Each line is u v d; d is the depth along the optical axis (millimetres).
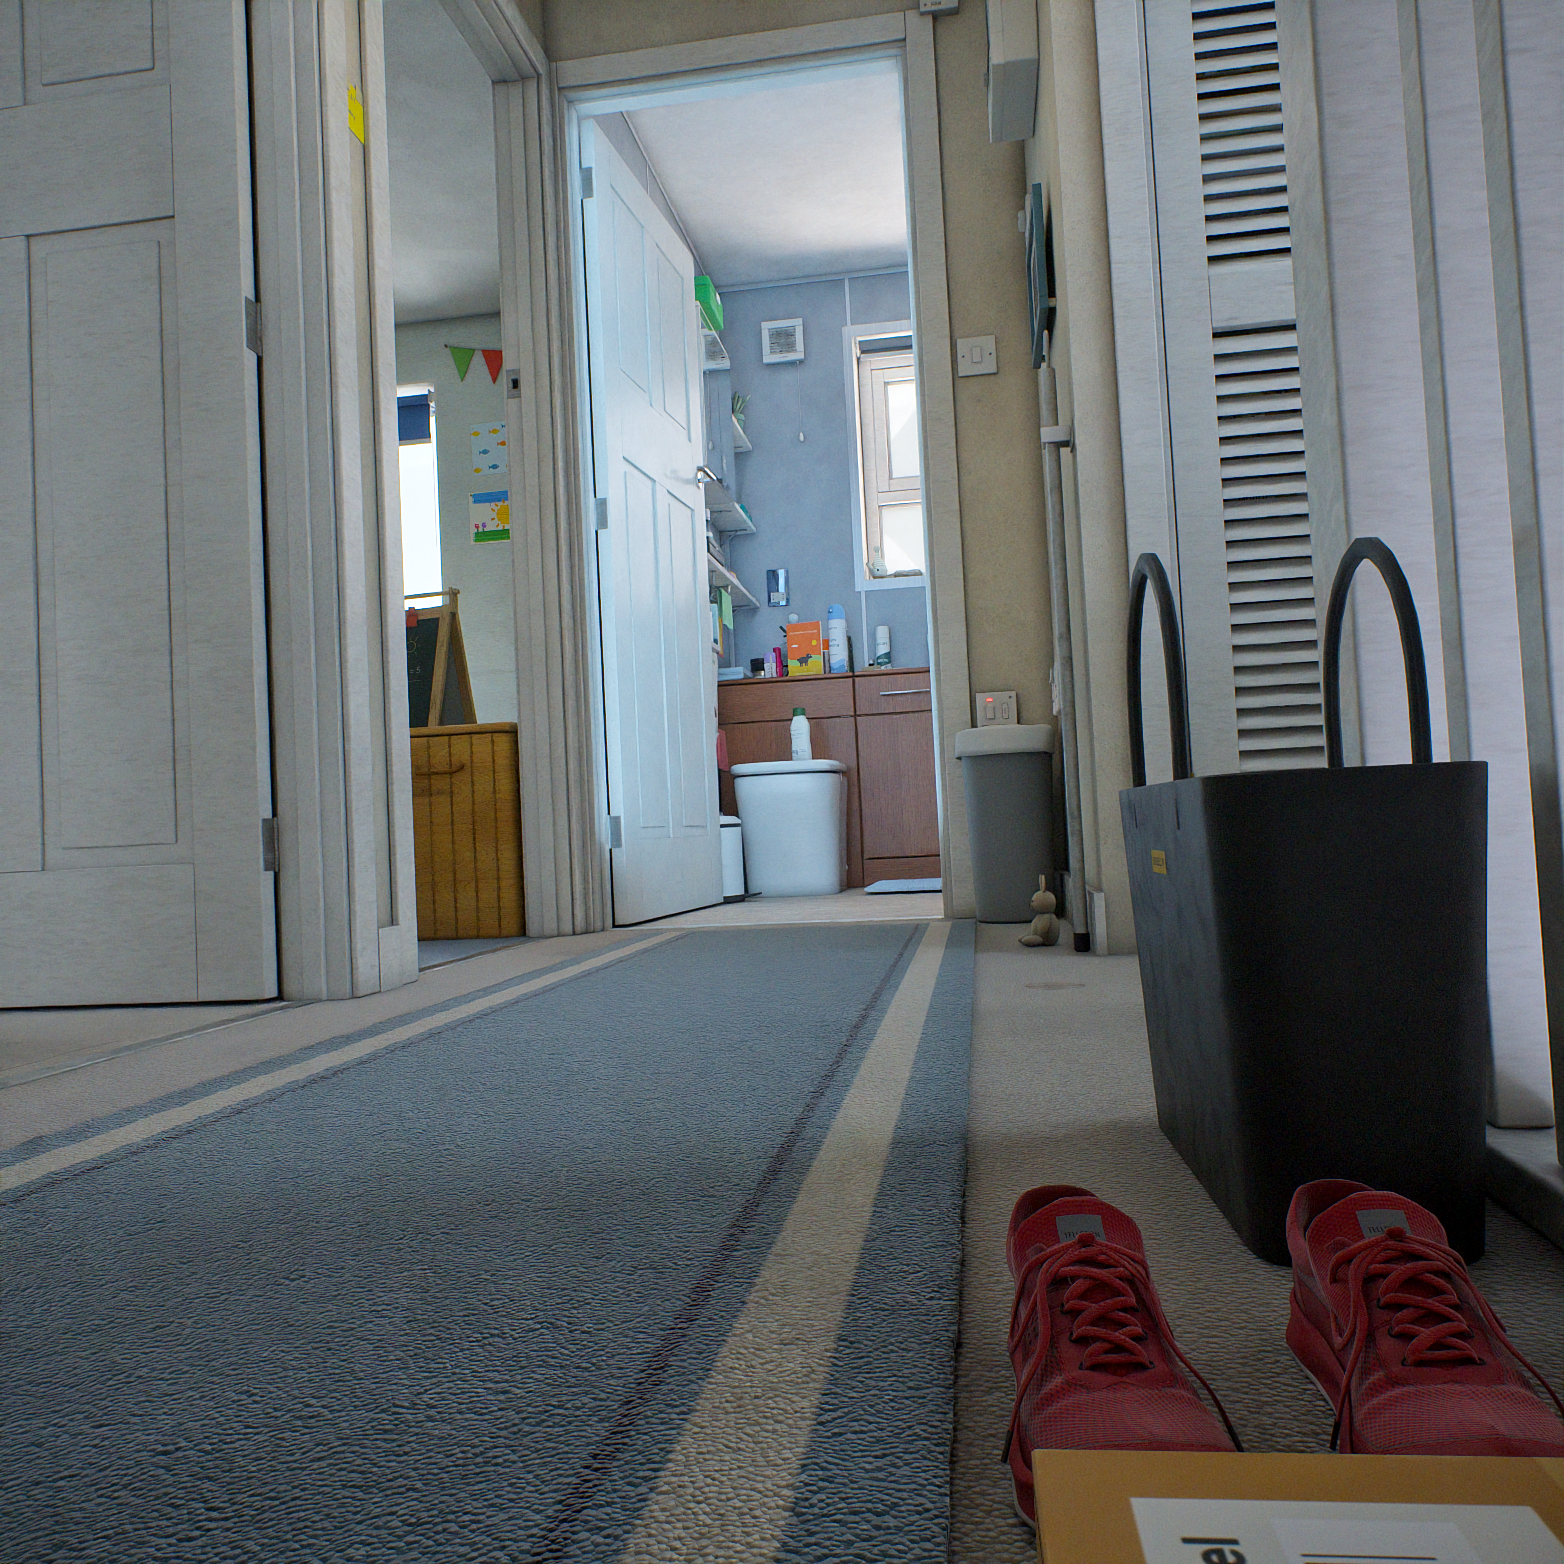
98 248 1893
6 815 1882
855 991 1583
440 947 2694
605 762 3166
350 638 1869
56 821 1877
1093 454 1949
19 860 1876
